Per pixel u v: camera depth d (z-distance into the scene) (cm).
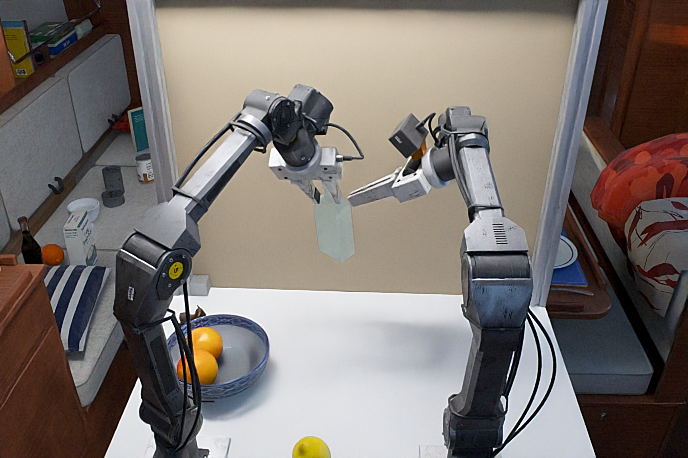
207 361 119.0
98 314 200.5
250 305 146.6
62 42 285.8
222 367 127.9
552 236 137.4
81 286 196.0
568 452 112.0
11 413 141.3
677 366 175.8
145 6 115.0
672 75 329.5
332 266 147.9
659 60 325.7
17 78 258.1
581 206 255.9
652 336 188.8
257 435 115.0
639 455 195.6
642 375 181.2
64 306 186.5
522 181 134.6
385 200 138.4
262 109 93.4
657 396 182.0
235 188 138.3
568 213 199.3
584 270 177.2
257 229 143.5
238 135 92.7
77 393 175.5
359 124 129.5
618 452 195.1
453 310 145.6
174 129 131.7
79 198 264.2
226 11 118.9
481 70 122.7
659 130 345.5
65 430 168.2
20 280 142.8
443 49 120.9
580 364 183.6
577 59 116.8
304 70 124.2
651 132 346.3
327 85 125.6
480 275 82.2
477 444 97.5
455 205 138.3
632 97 336.5
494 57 121.3
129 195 266.2
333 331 139.2
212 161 90.9
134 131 296.5
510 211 138.5
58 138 261.9
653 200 180.4
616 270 218.2
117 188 263.5
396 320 142.5
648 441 192.2
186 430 98.8
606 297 167.0
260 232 143.9
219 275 150.5
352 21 118.9
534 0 115.5
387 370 129.2
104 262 225.2
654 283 170.6
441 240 143.0
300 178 111.4
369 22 118.9
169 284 85.3
